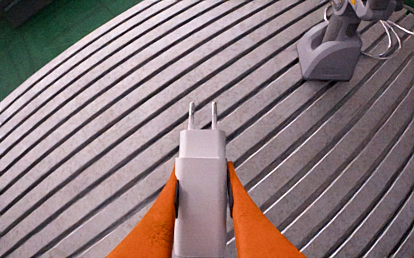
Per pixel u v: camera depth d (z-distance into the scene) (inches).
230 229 11.93
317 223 11.62
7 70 68.94
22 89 17.17
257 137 13.85
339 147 13.18
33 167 14.69
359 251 10.74
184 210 6.47
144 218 5.30
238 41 16.93
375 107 14.00
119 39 18.12
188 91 15.82
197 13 18.57
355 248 10.84
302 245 11.66
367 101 14.22
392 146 13.23
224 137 7.44
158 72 16.75
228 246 11.58
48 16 78.57
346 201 12.34
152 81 16.06
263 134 13.90
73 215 12.72
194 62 16.42
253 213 5.49
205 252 6.23
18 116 16.06
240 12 18.23
